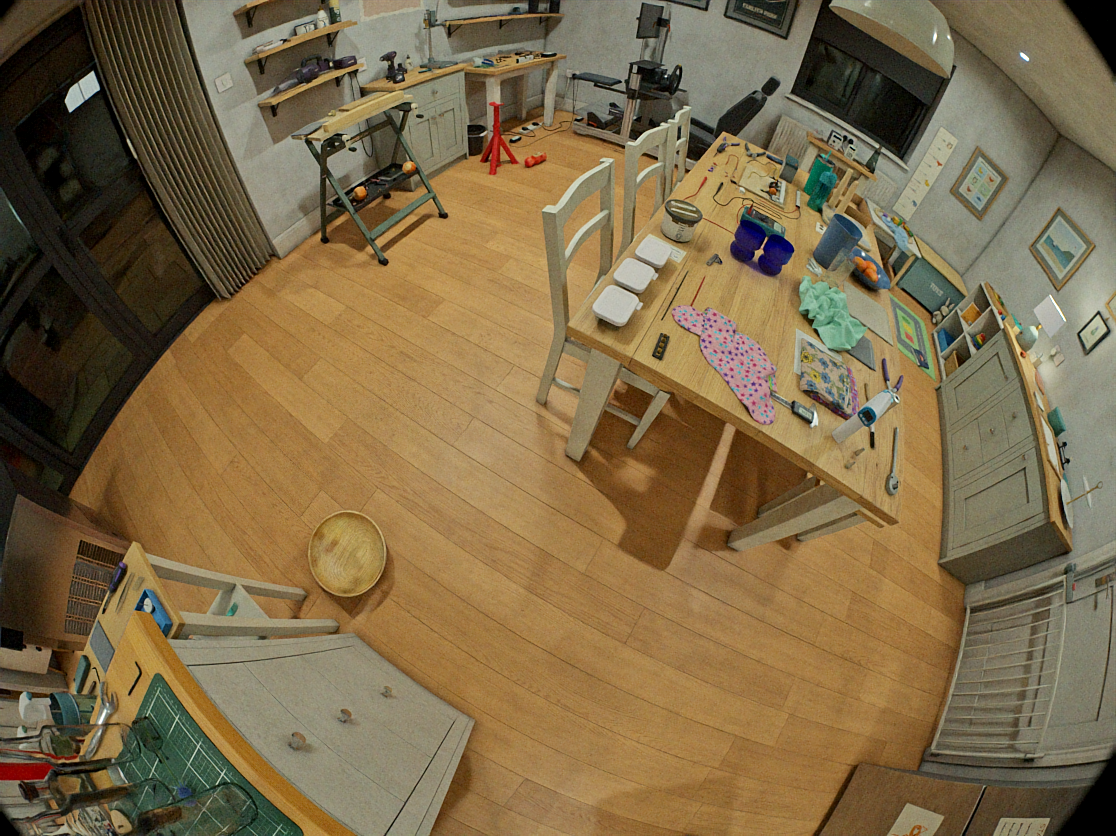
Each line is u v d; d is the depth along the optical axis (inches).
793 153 91.91
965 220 63.15
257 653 21.24
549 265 36.41
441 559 48.64
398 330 66.53
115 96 19.65
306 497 51.04
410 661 41.68
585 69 108.53
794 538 51.40
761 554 50.25
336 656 32.04
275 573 45.03
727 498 54.49
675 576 48.78
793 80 73.34
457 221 83.17
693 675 41.94
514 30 88.85
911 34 9.97
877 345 32.90
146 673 10.03
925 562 47.90
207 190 51.37
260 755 11.41
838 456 25.91
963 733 22.27
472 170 96.47
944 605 42.86
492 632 44.45
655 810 31.73
